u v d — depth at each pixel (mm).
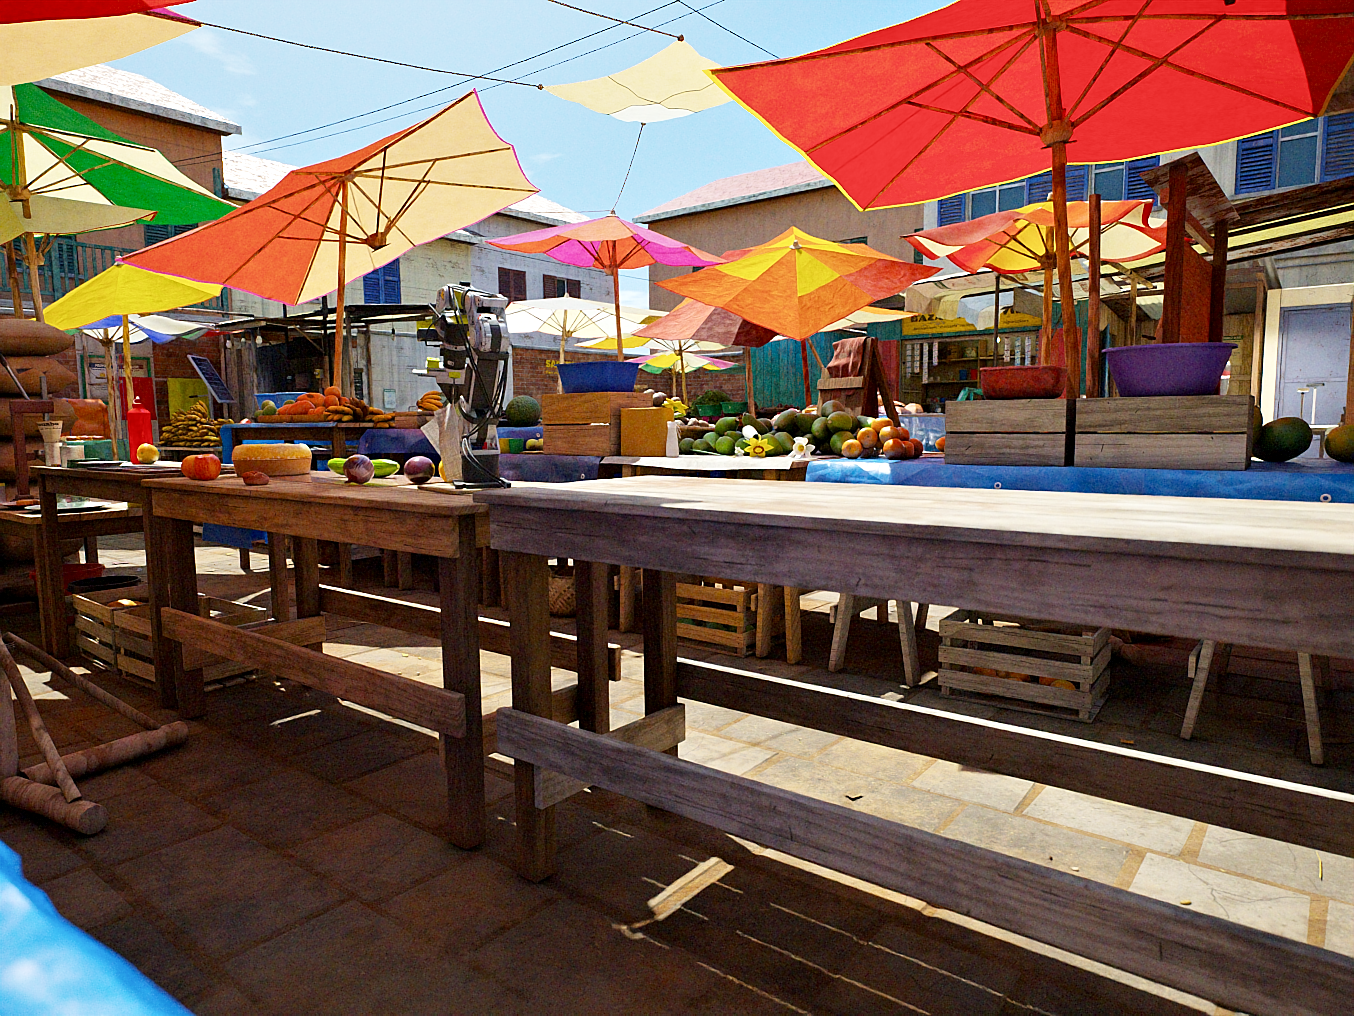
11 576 4100
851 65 3213
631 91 4248
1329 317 9515
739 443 3506
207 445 6815
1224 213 4576
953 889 1146
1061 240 3425
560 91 4385
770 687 1881
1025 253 5544
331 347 10160
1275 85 3603
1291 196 5913
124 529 3700
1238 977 949
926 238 4870
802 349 8193
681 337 9081
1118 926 1022
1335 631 868
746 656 3339
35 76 3694
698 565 1362
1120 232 5181
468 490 1971
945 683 2814
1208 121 3903
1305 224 6831
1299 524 1035
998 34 3377
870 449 3203
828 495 1494
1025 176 4407
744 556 1306
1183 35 3329
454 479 2191
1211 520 1083
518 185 5915
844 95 3390
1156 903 1001
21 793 2028
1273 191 11192
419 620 2667
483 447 4193
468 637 1822
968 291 7893
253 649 2325
